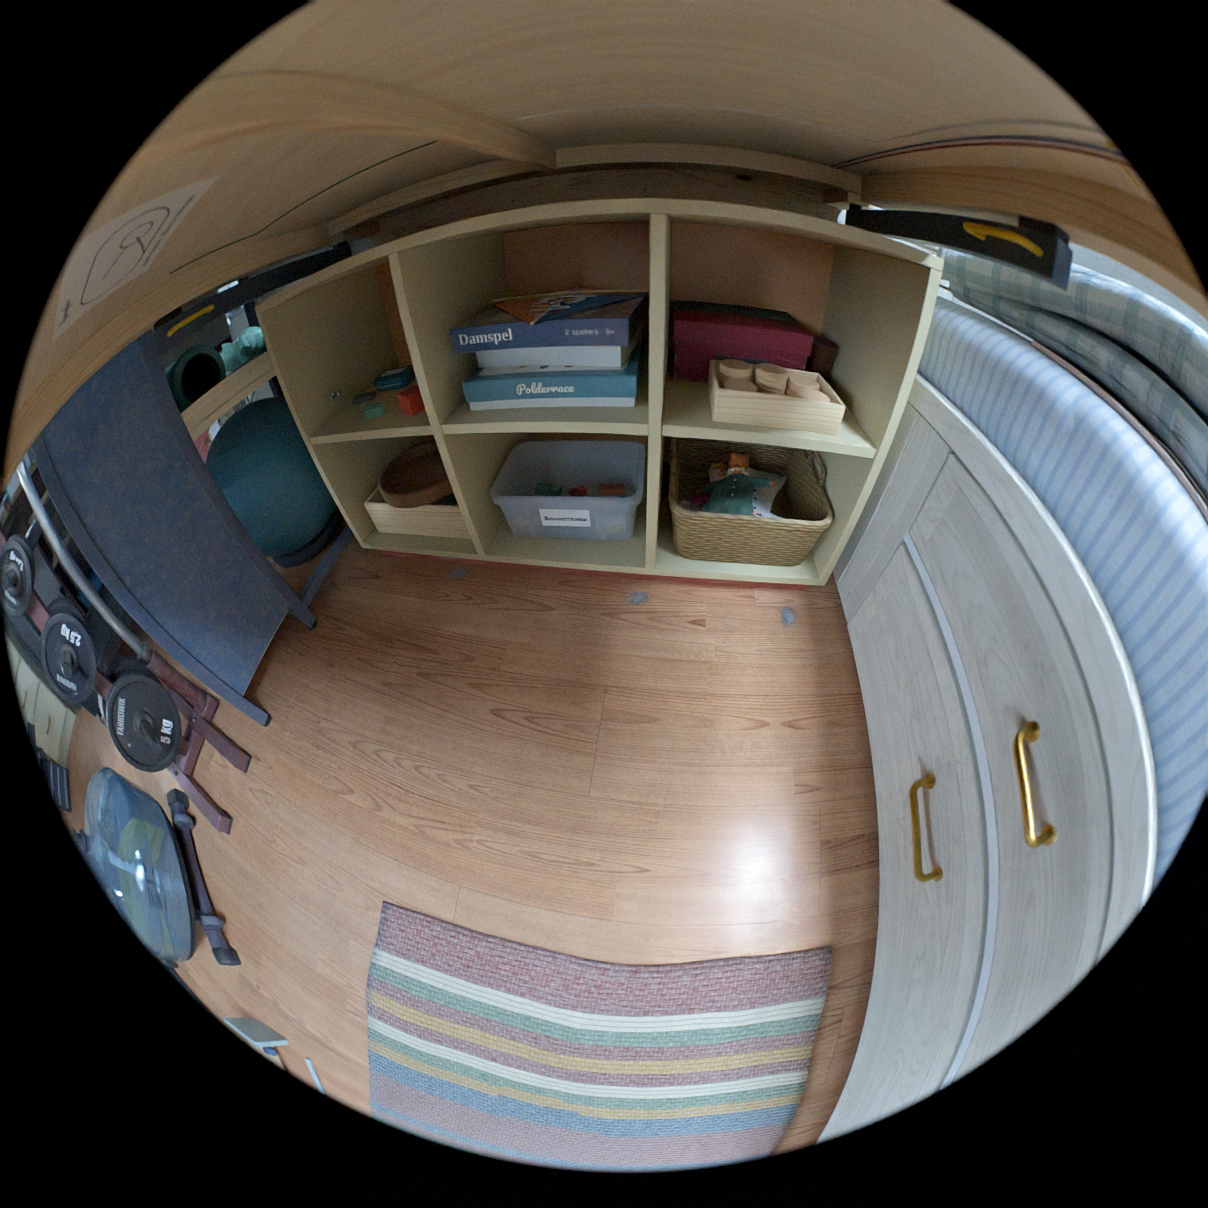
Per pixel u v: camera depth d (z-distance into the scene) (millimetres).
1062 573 194
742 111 196
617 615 730
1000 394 292
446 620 719
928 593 427
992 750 239
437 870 389
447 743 543
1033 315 241
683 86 158
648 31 75
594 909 370
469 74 104
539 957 304
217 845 273
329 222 407
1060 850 90
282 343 445
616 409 546
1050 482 228
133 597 226
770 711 583
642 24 67
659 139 333
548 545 766
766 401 485
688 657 664
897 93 77
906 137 138
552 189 519
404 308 401
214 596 414
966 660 322
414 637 688
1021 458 272
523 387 535
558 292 581
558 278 660
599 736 565
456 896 364
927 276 294
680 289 656
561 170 462
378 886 347
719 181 483
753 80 129
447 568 817
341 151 153
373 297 650
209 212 95
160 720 298
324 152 136
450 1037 162
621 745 554
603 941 333
